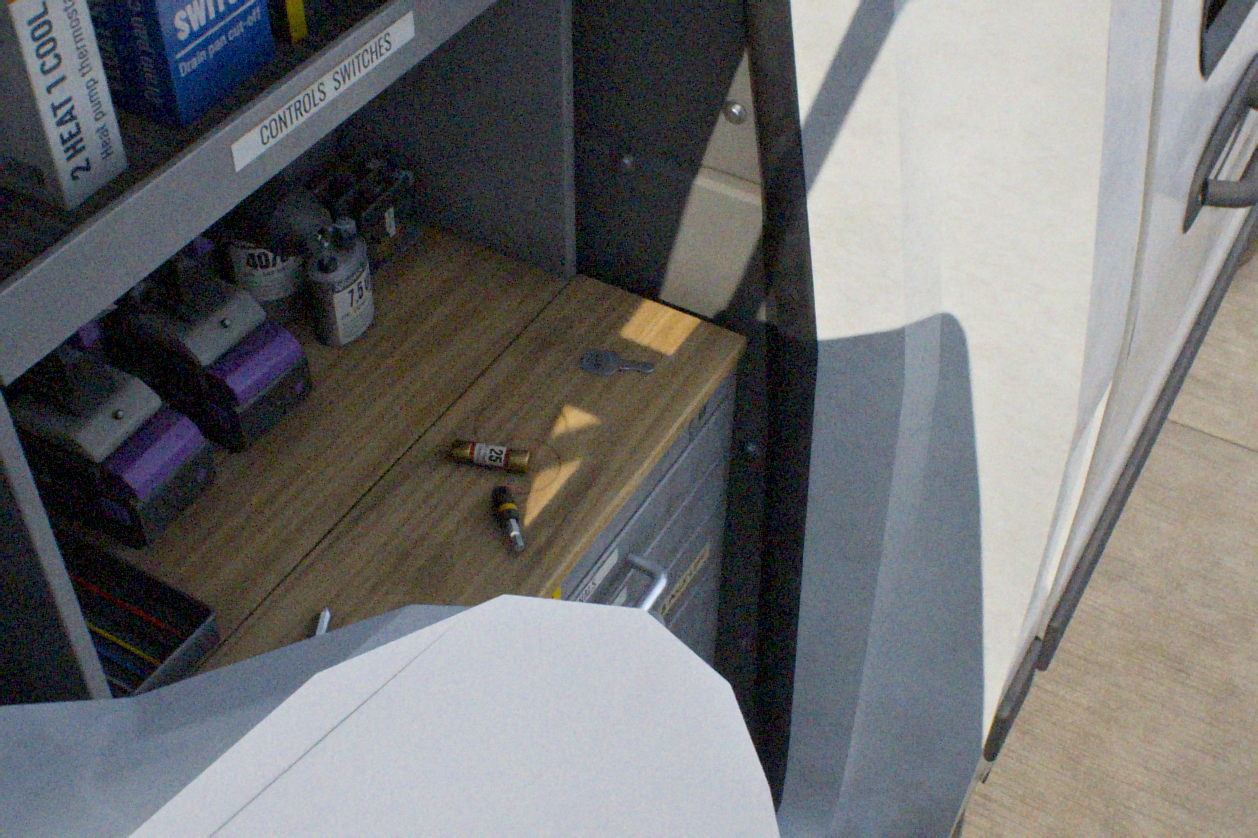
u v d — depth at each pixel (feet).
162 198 2.437
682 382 3.604
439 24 2.937
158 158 2.562
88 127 2.427
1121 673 7.257
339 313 3.606
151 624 3.079
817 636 4.327
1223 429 8.406
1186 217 4.030
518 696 0.438
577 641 0.458
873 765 4.768
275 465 3.402
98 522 3.233
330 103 2.728
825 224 3.420
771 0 3.086
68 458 3.142
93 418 3.136
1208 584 7.642
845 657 4.345
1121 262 3.568
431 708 0.407
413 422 3.501
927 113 3.224
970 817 6.710
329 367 3.626
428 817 0.413
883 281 3.462
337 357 3.650
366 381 3.594
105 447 3.127
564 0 3.338
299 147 2.696
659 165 3.679
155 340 3.358
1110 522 4.967
